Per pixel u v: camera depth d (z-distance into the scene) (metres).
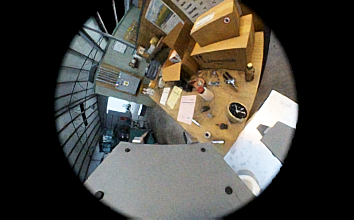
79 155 3.132
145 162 0.057
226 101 0.306
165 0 0.217
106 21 1.914
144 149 0.075
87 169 3.513
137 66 2.230
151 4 0.248
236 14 0.118
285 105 0.171
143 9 0.287
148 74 2.153
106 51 1.490
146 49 0.777
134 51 1.979
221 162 0.058
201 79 0.414
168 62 0.639
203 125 0.376
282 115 0.178
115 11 1.405
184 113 0.514
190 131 0.435
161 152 0.073
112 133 5.035
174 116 0.600
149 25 0.445
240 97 0.258
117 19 1.891
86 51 2.555
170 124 2.011
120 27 1.400
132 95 2.476
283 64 0.378
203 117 0.388
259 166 0.200
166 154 0.071
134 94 2.491
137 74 2.330
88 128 5.570
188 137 0.118
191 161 0.063
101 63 1.525
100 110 8.652
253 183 0.158
